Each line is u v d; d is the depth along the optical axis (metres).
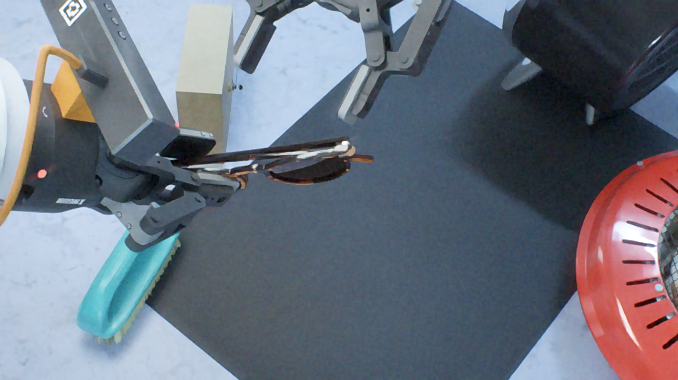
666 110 1.154
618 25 0.961
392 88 1.140
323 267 1.002
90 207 0.564
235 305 0.971
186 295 0.973
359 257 1.011
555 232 1.046
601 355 0.970
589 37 0.983
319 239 1.020
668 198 0.974
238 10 1.192
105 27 0.516
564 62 1.025
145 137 0.494
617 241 0.947
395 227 1.035
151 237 0.567
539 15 1.007
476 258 1.021
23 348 0.929
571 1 0.978
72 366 0.923
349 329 0.965
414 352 0.956
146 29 1.165
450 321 0.978
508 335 0.974
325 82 1.139
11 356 0.924
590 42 0.984
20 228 1.002
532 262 1.023
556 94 1.153
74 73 0.518
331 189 1.055
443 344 0.963
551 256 1.029
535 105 1.141
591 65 0.999
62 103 0.531
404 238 1.028
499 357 0.960
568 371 0.958
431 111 1.125
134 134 0.489
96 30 0.517
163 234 0.586
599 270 0.936
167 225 0.572
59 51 0.476
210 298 0.973
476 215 1.050
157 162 0.595
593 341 0.978
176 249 1.001
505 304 0.993
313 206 1.042
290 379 0.932
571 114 1.138
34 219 1.009
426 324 0.974
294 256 1.006
